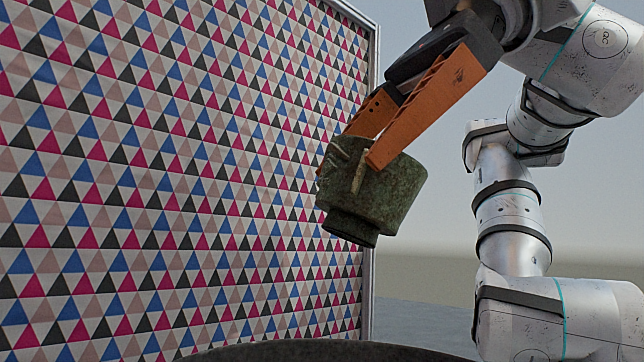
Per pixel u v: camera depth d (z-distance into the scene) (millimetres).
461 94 295
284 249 729
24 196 446
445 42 328
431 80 289
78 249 484
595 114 514
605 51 441
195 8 620
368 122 382
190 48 610
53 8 476
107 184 512
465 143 849
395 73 393
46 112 466
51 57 473
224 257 635
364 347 445
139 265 537
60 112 477
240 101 674
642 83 433
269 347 431
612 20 446
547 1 356
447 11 362
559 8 354
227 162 649
